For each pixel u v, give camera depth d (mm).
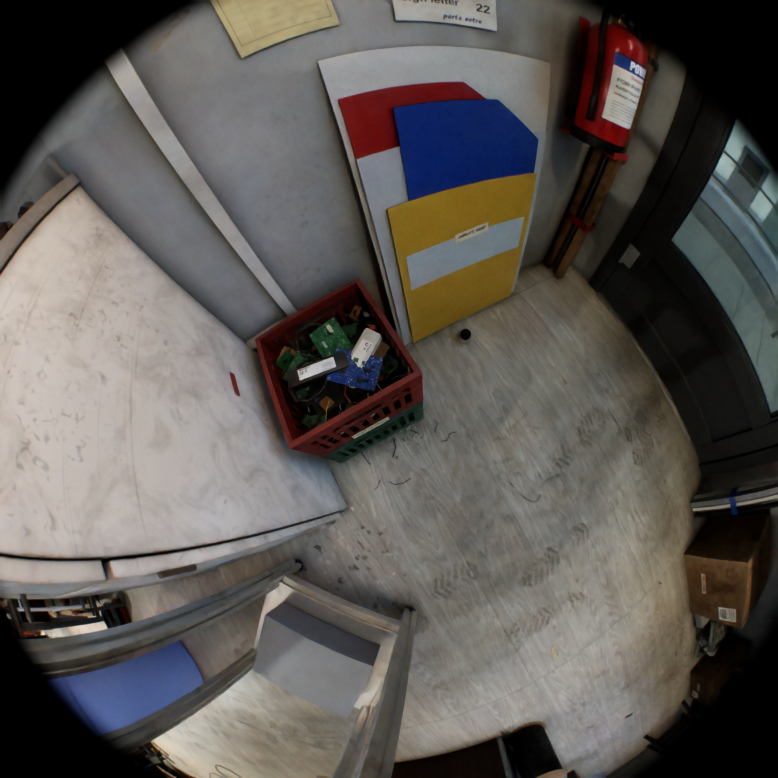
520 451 745
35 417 70
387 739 164
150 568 139
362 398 591
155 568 144
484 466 749
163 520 181
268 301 554
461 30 120
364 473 791
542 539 655
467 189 453
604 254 725
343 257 554
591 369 783
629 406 721
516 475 726
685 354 565
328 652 423
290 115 226
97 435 140
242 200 321
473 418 796
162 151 156
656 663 336
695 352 514
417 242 541
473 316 901
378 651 467
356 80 201
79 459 110
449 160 381
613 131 234
